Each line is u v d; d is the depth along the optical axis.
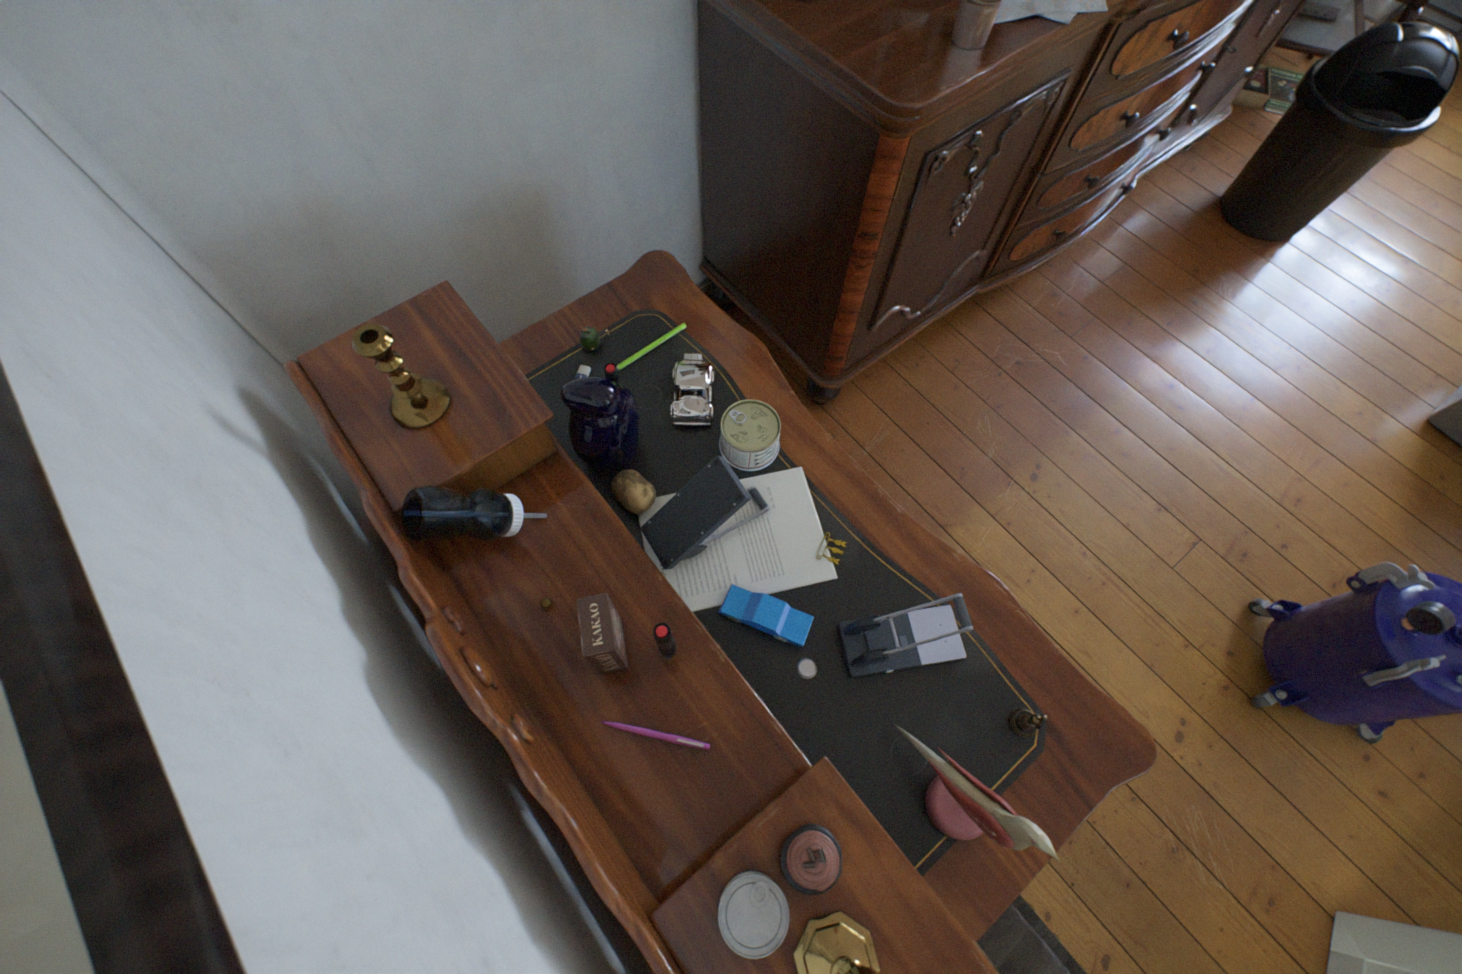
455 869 0.578
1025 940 1.076
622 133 1.563
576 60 1.358
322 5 1.026
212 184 1.107
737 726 0.883
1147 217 2.477
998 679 0.985
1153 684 1.731
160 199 1.076
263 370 1.212
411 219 1.380
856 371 1.922
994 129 1.394
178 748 0.363
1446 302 2.320
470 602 0.950
